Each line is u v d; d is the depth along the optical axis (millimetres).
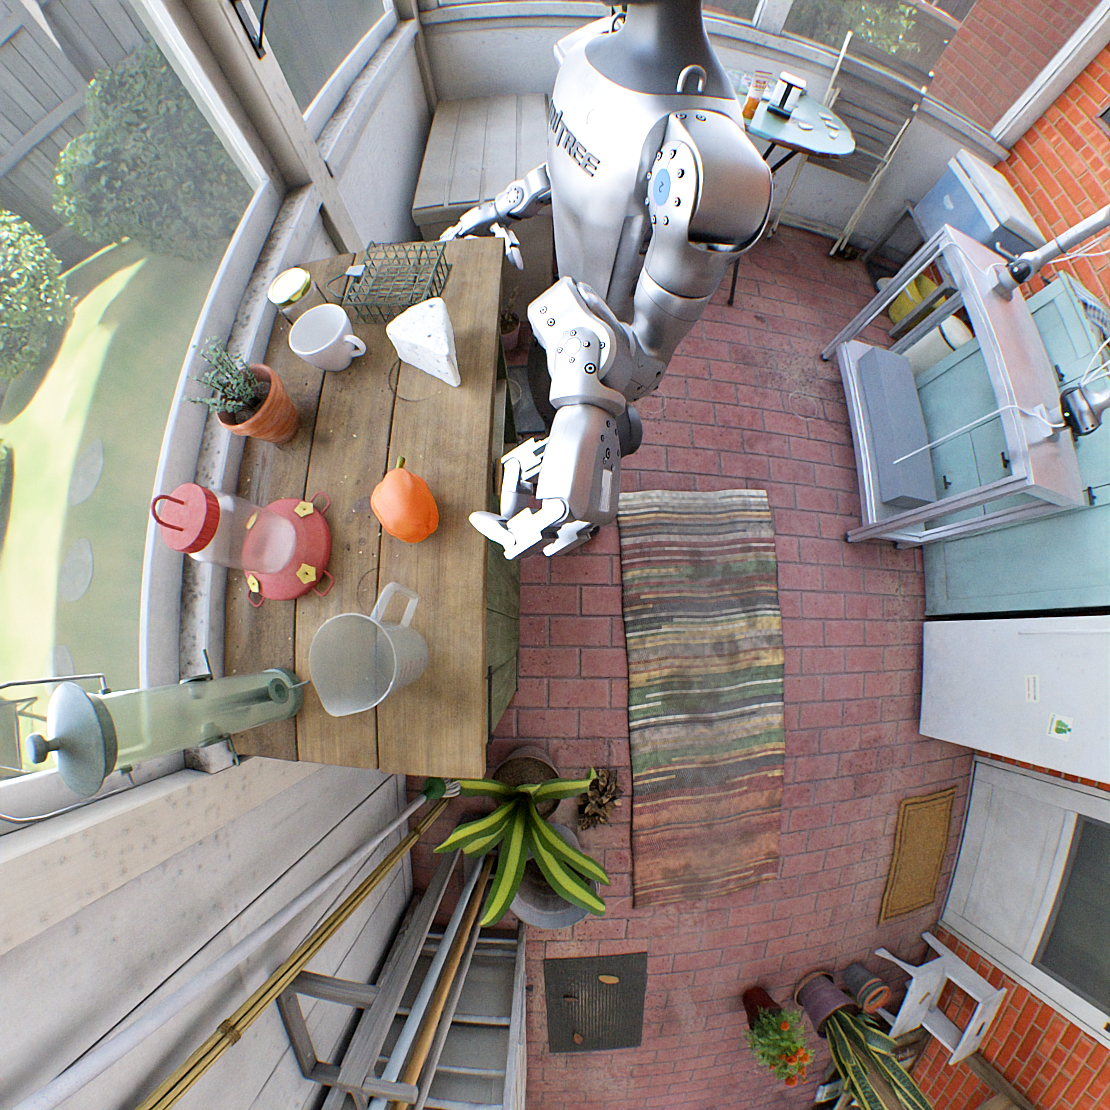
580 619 1260
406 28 496
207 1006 326
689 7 96
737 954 1210
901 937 1207
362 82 478
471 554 461
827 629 1259
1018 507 732
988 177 563
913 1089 599
